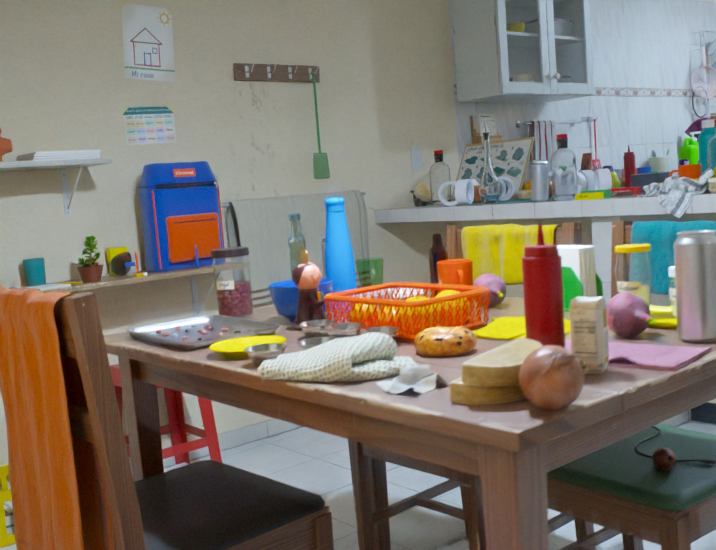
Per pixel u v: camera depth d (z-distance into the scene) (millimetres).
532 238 2125
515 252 2177
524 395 1054
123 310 3205
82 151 2898
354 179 3904
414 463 1972
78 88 3067
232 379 1382
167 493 1660
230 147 3479
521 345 1101
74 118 3061
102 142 3131
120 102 3170
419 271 4187
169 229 3089
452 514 2168
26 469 1481
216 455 3118
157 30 3256
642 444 1721
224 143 3460
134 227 3222
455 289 1647
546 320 1170
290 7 3646
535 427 938
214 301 3454
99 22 3109
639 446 1711
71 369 1403
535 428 937
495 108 4506
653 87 5469
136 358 1662
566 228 2057
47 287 2768
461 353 1344
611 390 1061
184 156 3347
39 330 1354
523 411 999
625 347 1280
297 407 1361
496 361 1041
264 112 3579
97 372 1273
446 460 1106
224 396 1541
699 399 1292
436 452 1119
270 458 3333
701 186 2809
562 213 3160
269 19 3580
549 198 3515
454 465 1096
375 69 3963
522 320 1517
